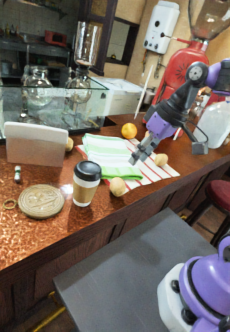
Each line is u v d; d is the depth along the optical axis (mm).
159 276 468
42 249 384
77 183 443
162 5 2171
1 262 346
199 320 331
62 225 435
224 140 1081
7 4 3672
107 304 395
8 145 528
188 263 398
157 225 595
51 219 441
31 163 572
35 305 1080
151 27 2282
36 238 397
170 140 968
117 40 3709
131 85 2523
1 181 494
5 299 850
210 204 1384
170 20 2127
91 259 461
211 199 1342
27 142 532
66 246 442
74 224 445
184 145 961
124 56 2789
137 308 402
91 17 2018
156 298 427
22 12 3880
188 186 1777
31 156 559
